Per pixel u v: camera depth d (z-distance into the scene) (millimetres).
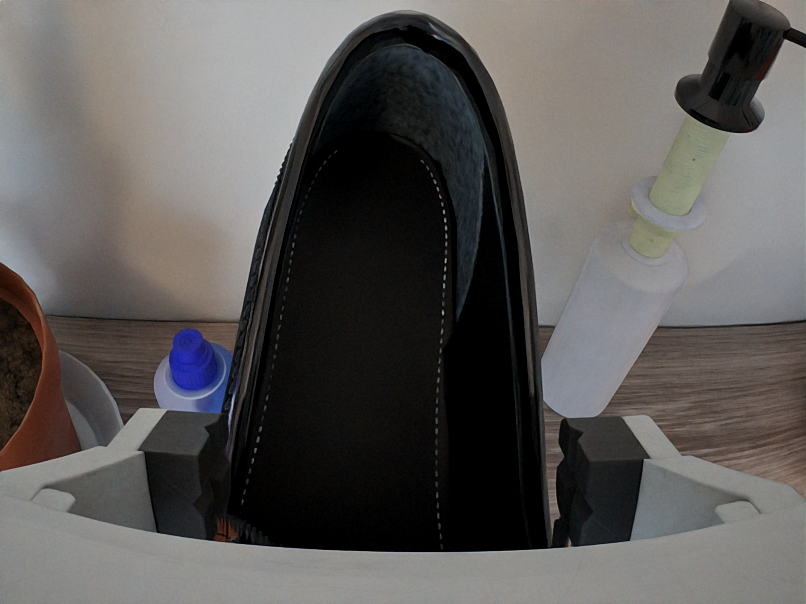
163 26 251
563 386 338
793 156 315
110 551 52
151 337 366
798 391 374
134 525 87
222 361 293
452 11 253
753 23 202
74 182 303
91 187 305
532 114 289
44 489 72
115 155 293
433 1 249
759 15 207
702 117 224
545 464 130
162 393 281
